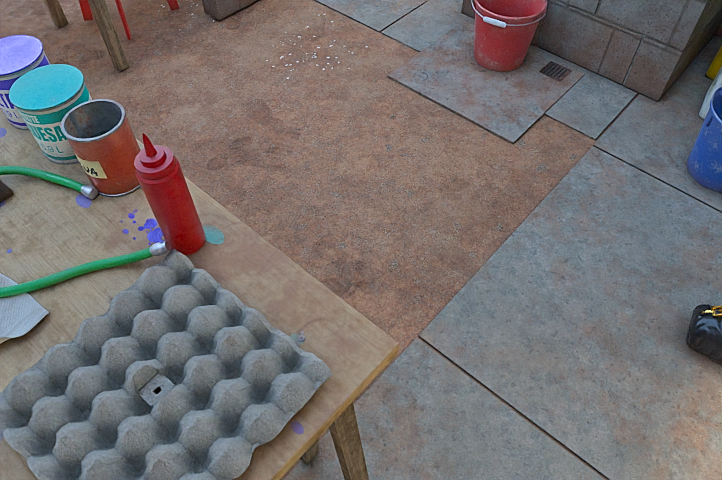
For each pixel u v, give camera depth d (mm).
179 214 748
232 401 646
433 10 2590
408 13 2586
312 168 1989
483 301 1648
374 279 1705
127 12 2615
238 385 655
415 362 1532
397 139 2076
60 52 2427
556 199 1886
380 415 1444
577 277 1696
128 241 832
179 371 696
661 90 2149
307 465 1369
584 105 2179
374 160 2011
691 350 1547
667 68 2081
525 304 1641
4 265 807
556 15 2260
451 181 1948
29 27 2550
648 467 1359
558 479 1345
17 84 872
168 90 2259
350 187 1933
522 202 1889
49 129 871
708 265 1720
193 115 2165
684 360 1529
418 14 2569
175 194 721
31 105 840
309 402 683
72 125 837
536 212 1852
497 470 1359
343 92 2243
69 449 612
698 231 1801
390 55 2391
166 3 2658
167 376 689
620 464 1364
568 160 2008
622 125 2109
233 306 735
